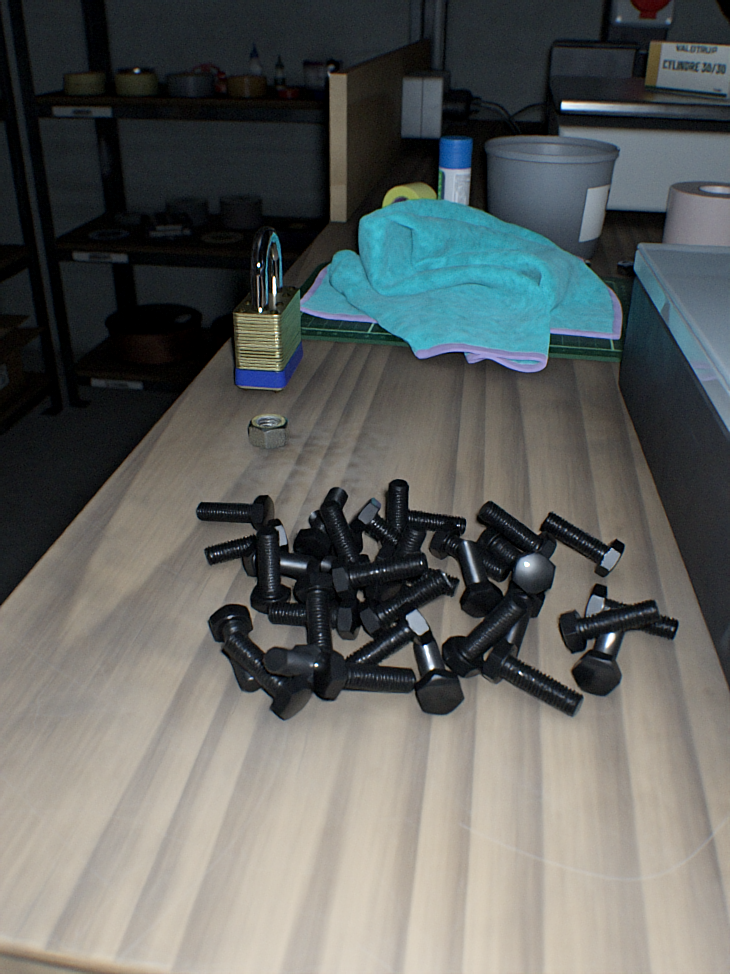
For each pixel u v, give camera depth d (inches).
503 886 8.49
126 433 100.23
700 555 12.35
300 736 10.21
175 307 112.02
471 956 7.86
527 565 11.48
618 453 16.58
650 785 9.60
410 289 22.98
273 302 18.66
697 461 12.78
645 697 10.82
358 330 22.13
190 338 106.79
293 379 19.59
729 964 7.77
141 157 108.30
